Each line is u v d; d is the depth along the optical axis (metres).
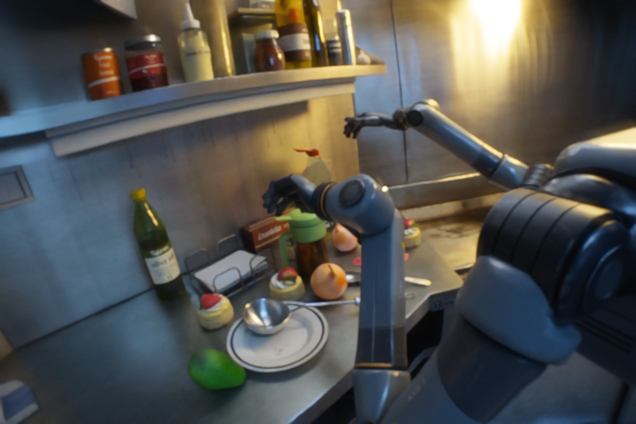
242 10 0.730
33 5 0.542
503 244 0.232
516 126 1.259
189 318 0.679
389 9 1.083
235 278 0.770
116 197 0.725
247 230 0.942
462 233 1.160
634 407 0.931
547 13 1.099
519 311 0.204
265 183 1.011
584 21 1.117
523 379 0.213
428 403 0.256
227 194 0.931
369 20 1.096
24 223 0.595
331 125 1.149
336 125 1.165
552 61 1.166
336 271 0.660
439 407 0.247
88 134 0.544
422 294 0.644
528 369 0.209
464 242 1.095
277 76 0.736
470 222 1.234
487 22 1.105
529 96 1.215
